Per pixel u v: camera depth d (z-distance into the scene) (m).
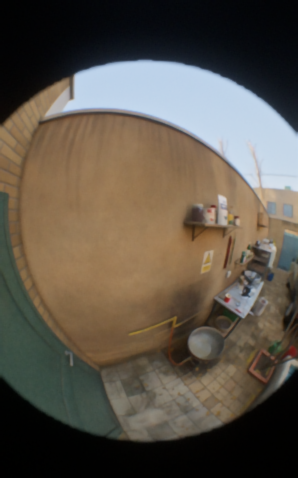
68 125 0.236
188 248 0.847
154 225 0.675
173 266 0.832
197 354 0.924
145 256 0.709
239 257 1.482
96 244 0.567
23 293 0.311
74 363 0.462
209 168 0.729
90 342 0.733
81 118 0.245
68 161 0.361
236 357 0.752
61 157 0.331
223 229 1.014
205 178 0.738
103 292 0.659
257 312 1.361
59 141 0.273
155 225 0.677
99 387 0.495
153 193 0.612
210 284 1.197
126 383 0.702
